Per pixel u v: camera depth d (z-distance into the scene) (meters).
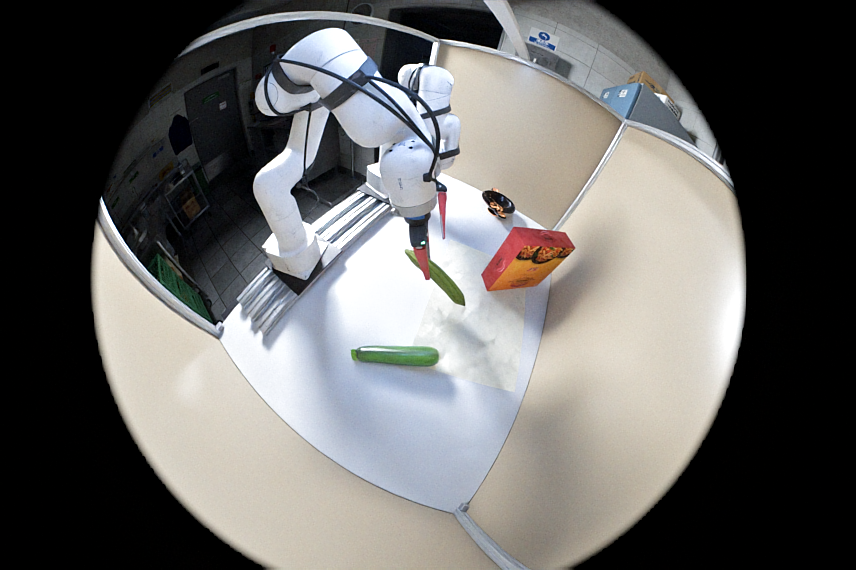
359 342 0.453
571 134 0.482
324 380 0.389
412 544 0.099
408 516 0.186
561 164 0.595
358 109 0.169
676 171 0.108
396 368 0.434
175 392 0.085
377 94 0.164
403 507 0.217
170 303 0.194
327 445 0.307
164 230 0.641
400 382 0.418
